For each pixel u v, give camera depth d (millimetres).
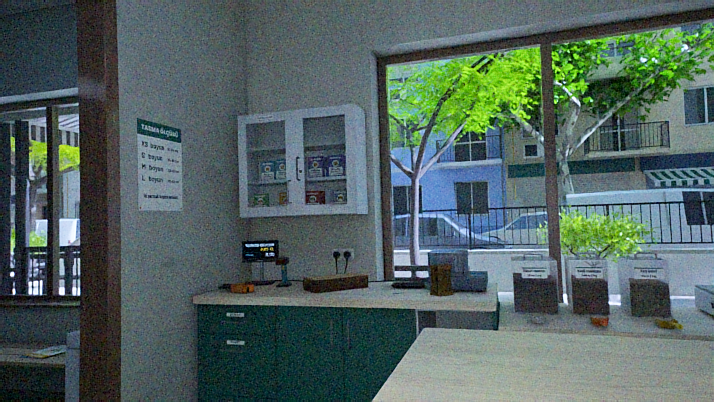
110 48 2023
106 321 1950
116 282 1996
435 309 2077
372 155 2838
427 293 2275
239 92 3007
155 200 2247
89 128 2007
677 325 1802
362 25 2882
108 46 2014
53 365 2953
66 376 2431
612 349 925
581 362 848
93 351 1964
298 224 2967
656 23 2574
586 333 1899
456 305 2050
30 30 3659
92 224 1987
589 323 2007
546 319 2100
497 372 804
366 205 2797
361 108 2867
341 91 2909
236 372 2388
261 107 3068
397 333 2153
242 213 2823
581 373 791
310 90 2970
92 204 1990
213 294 2475
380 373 2170
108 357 1946
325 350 2252
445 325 2644
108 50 2013
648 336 1837
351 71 2894
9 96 3714
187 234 2460
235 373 2389
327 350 2249
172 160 2372
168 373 2290
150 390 2176
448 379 775
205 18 2699
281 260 2639
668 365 826
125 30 2124
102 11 2003
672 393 701
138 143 2161
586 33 2671
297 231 2968
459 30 2709
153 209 2232
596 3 2505
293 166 2730
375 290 2421
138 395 2107
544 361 858
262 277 2841
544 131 2718
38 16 3639
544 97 2724
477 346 965
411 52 2957
